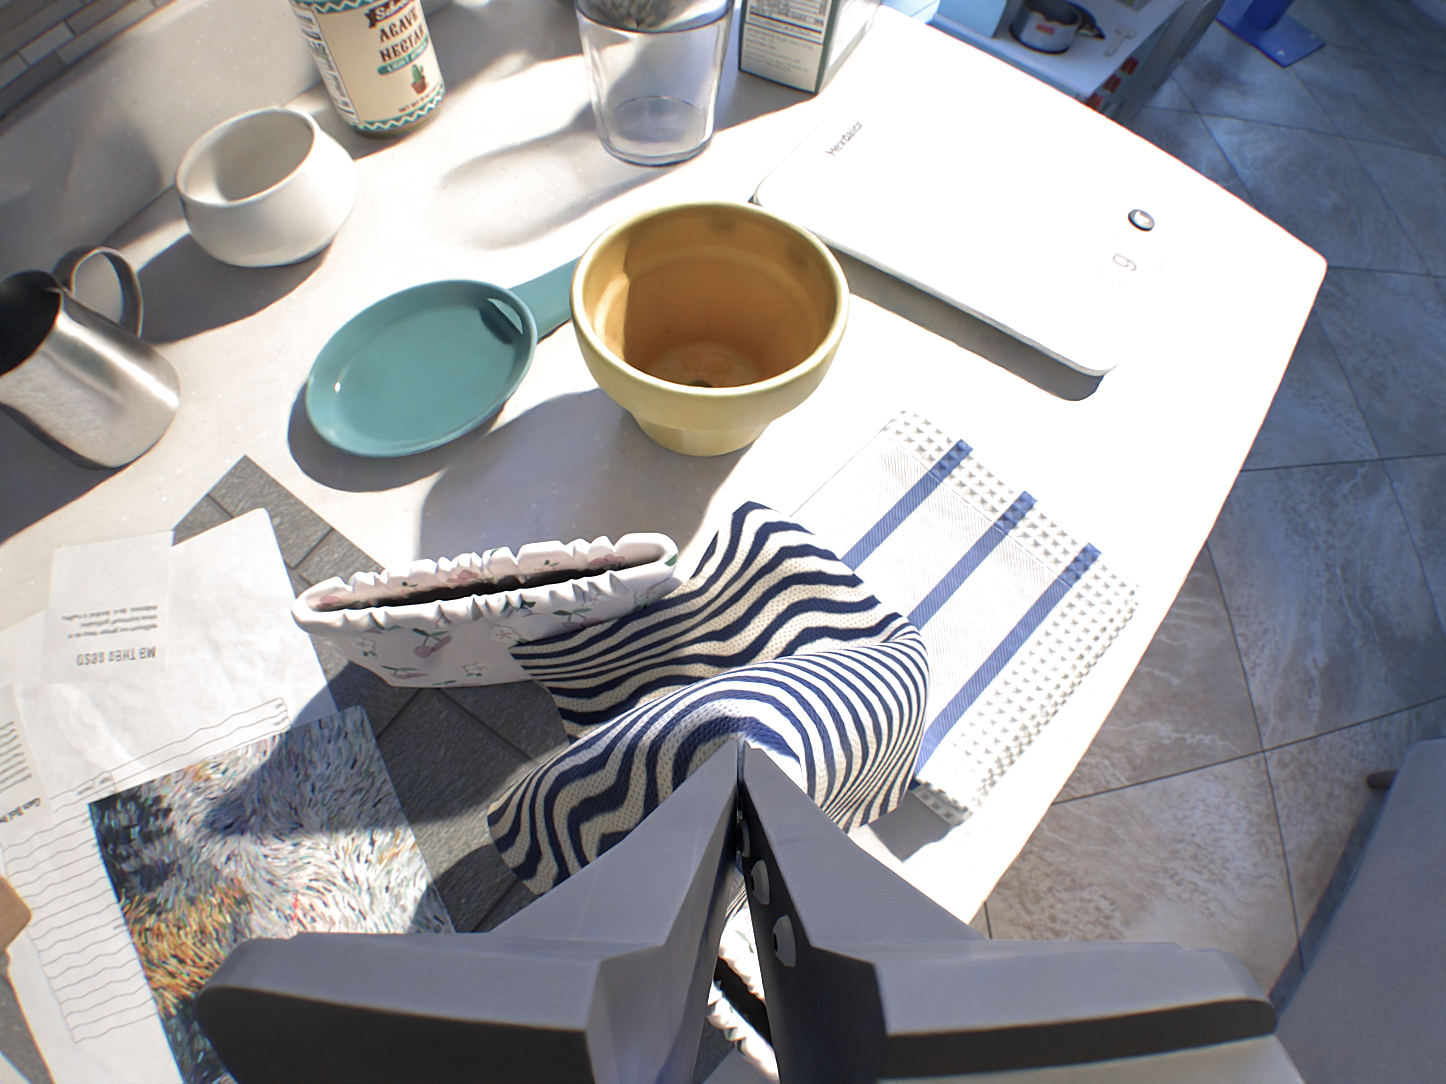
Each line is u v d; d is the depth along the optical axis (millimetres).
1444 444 1549
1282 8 1948
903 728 235
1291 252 446
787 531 308
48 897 264
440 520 338
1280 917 1177
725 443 331
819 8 376
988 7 1041
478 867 293
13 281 262
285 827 288
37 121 286
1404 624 1382
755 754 114
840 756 162
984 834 316
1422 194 1870
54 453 329
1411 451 1527
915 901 72
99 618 305
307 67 403
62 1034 246
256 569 321
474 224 390
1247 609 1356
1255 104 1887
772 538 301
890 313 392
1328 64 2049
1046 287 387
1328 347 1593
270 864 283
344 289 371
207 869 278
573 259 379
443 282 356
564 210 397
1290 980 1141
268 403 348
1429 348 1645
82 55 291
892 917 70
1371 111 1987
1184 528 370
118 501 325
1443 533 1466
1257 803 1240
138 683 299
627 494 349
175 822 282
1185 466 381
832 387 375
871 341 386
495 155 407
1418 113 2041
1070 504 367
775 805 96
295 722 303
